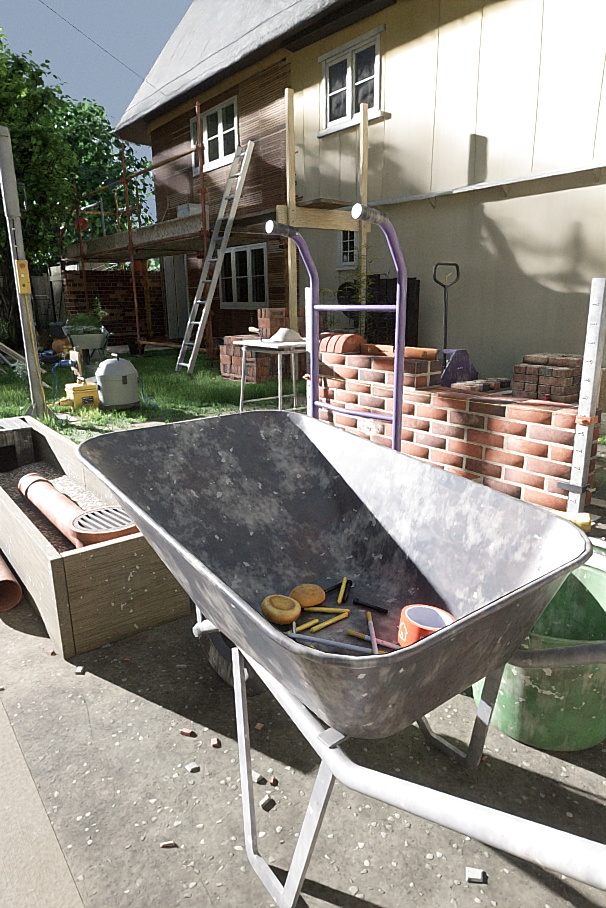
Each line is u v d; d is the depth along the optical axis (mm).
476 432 2882
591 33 4892
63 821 1113
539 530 1037
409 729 1333
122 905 957
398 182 6780
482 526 1118
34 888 986
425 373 3181
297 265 8501
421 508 1225
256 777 1198
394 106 6639
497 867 1010
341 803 1142
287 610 1095
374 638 1028
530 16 5266
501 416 2755
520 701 1244
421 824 1094
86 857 1040
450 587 1133
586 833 1070
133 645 1674
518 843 497
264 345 3909
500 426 2768
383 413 3376
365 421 3509
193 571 925
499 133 5692
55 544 2031
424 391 3118
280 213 6063
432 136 6305
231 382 6538
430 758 1249
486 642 836
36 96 9084
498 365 6143
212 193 9997
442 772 1212
